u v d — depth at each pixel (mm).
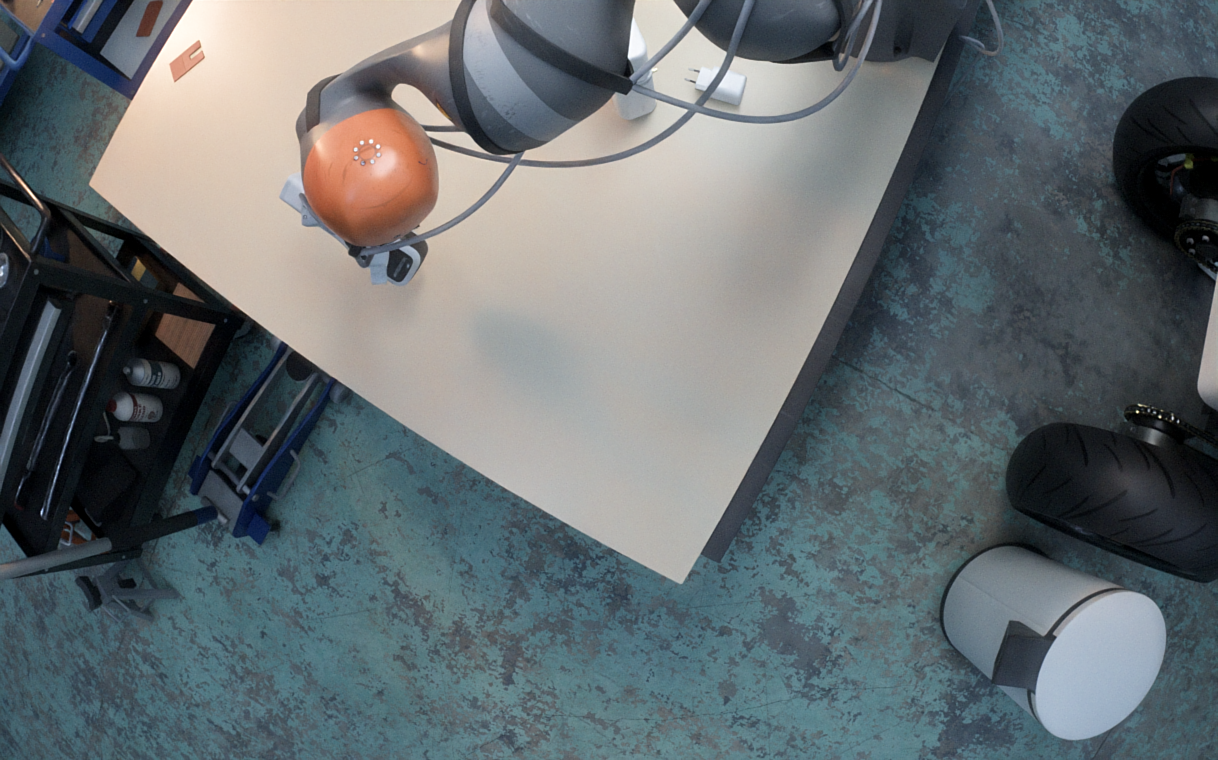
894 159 1042
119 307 1351
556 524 1695
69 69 2167
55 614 1756
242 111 1173
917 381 1675
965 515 1595
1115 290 1655
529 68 546
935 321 1698
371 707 1632
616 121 1095
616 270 1051
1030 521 1568
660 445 997
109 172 1189
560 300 1050
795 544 1629
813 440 1675
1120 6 1807
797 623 1588
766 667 1572
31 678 1711
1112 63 1775
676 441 996
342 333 1073
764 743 1526
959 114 1793
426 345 1057
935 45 1026
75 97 2133
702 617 1615
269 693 1658
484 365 1043
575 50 545
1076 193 1718
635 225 1061
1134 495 1029
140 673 1694
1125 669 941
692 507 975
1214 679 1360
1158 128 1310
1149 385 1592
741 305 1023
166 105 1200
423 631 1667
